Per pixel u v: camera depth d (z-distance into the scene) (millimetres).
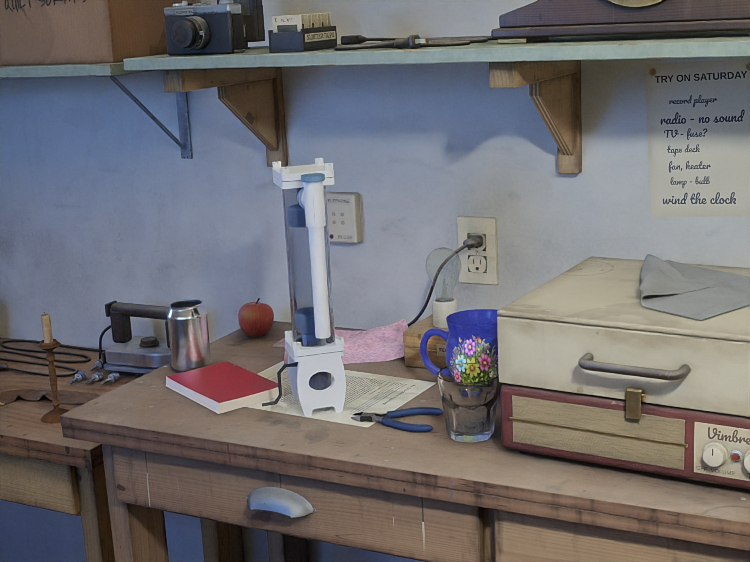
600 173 1866
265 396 1773
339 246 2126
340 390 1701
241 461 1615
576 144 1853
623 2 1540
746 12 1496
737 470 1353
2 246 2525
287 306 2211
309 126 2096
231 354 2022
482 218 1975
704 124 1771
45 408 2096
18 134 2427
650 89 1796
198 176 2237
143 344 2240
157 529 1868
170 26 1842
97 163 2346
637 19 1555
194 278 2299
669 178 1815
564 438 1463
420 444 1571
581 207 1894
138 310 2229
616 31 1562
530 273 1963
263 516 1649
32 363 2366
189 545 2475
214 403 1737
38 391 2183
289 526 1631
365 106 2034
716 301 1451
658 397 1385
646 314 1419
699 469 1378
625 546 1397
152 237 2324
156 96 2238
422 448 1557
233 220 2223
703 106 1765
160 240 2317
